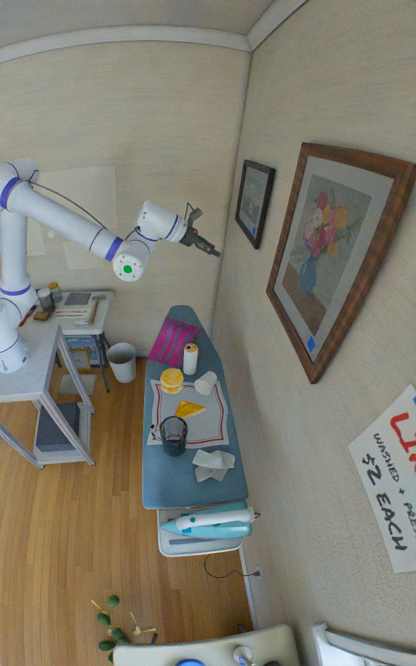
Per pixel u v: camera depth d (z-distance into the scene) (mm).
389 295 369
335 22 296
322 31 351
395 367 358
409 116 246
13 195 545
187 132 1153
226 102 1053
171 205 1446
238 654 395
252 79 908
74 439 1206
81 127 1015
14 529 1036
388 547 298
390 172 301
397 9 146
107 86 889
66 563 989
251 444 1117
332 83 397
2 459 1349
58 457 1358
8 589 743
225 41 785
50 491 1295
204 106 1058
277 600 678
